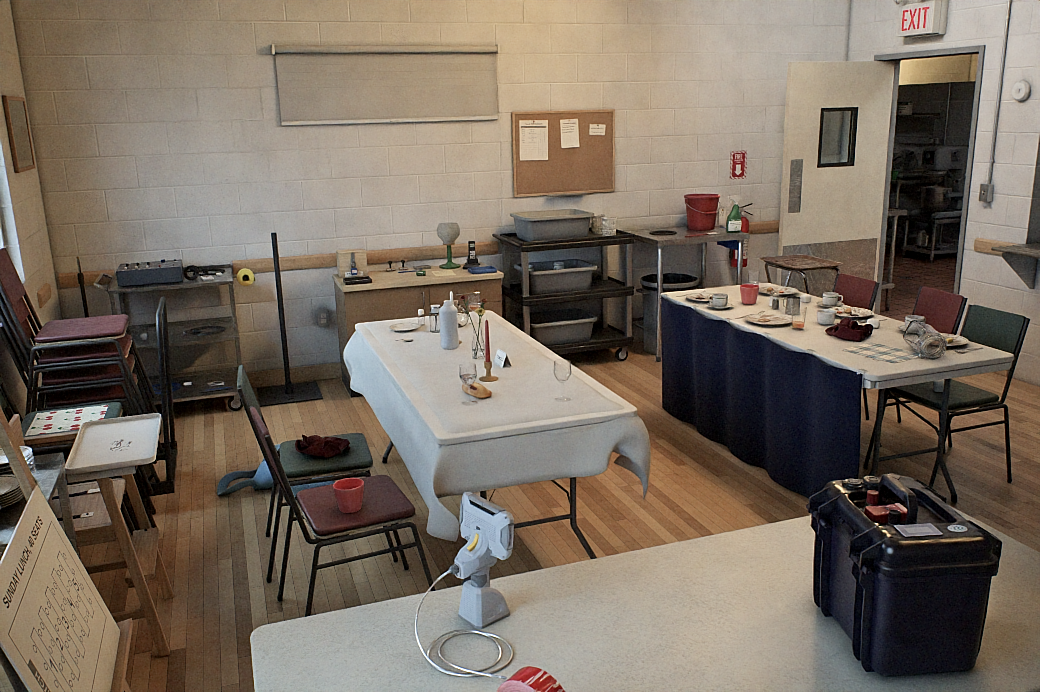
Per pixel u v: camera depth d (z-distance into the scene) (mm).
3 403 3527
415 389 3492
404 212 6121
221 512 4149
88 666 1866
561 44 6207
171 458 4441
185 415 5519
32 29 5139
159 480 4137
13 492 2360
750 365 4303
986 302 5978
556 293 6097
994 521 3869
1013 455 4578
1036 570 2040
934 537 1609
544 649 1788
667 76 6532
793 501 4113
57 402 3930
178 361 5855
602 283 6532
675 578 2045
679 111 6631
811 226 6780
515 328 4430
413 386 3531
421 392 3446
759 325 4366
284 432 5178
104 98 5346
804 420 3982
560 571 2089
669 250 6885
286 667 1751
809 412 3940
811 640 1796
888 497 1818
